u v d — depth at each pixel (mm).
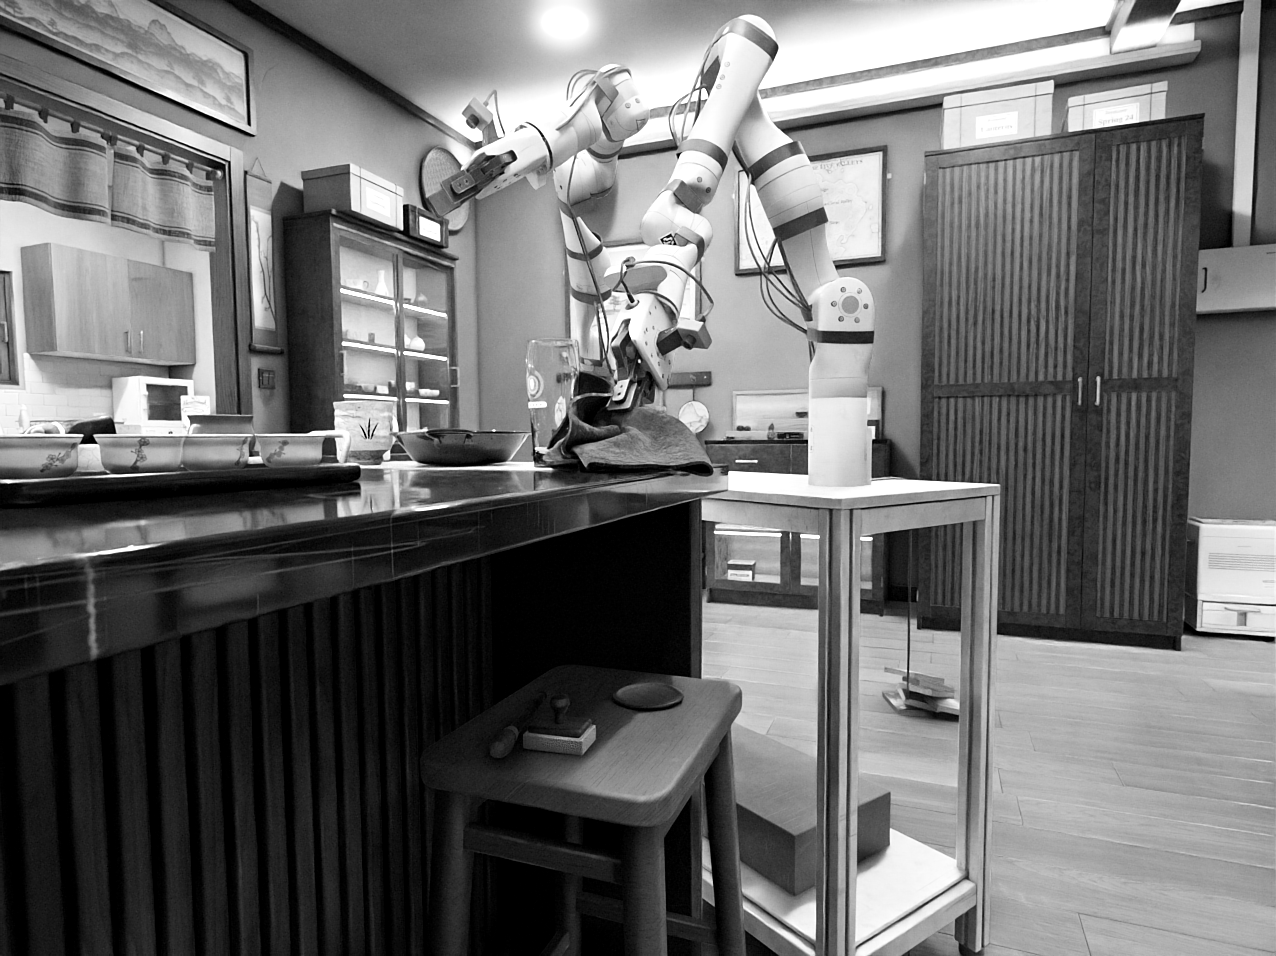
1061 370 3086
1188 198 2882
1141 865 1520
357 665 893
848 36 3505
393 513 412
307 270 3347
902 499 1055
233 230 3140
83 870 599
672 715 856
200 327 5764
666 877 1085
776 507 1077
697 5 3244
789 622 3518
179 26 2906
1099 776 1917
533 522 552
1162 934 1311
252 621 754
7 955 551
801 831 1185
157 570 286
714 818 950
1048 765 1982
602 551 1090
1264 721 2270
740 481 1343
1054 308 3082
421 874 1000
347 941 879
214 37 3047
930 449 3288
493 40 3517
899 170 3817
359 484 648
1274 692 2524
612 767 722
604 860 706
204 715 696
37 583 248
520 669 1156
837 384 1175
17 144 2435
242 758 736
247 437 619
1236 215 3285
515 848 741
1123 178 2963
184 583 296
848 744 1018
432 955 767
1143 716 2318
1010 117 3193
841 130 3910
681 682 970
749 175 1185
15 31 2388
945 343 3245
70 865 598
